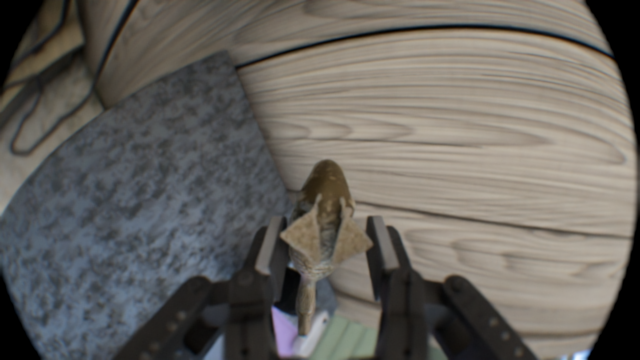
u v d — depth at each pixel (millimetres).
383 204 271
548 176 139
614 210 92
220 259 242
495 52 116
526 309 242
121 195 149
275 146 302
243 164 259
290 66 213
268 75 233
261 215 292
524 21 88
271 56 234
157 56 301
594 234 124
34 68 243
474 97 146
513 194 171
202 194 218
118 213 147
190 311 62
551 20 72
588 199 117
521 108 128
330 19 162
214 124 220
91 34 390
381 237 96
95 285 125
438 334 68
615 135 70
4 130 259
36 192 85
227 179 242
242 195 262
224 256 246
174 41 260
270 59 219
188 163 201
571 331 197
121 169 148
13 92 191
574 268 154
